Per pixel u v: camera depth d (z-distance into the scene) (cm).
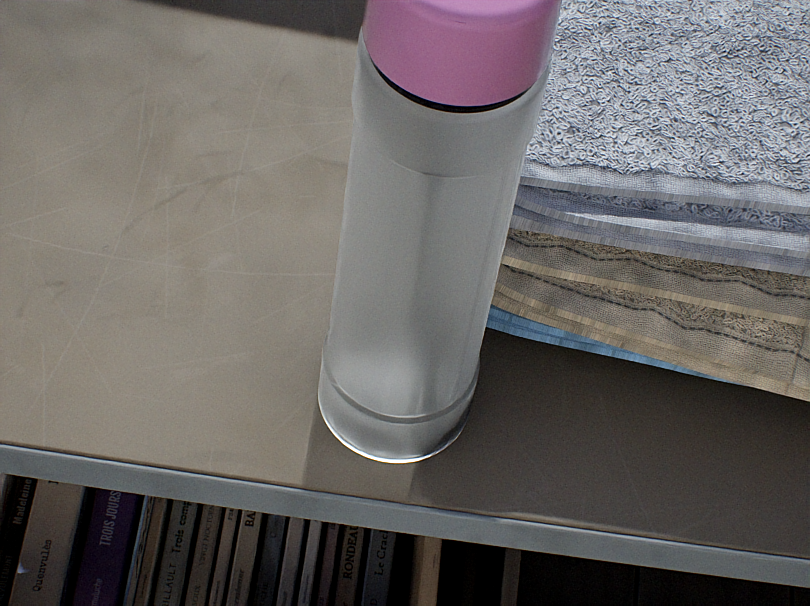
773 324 63.9
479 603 115.4
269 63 71.9
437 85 47.8
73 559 101.0
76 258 66.1
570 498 62.7
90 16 72.4
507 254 63.6
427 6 46.1
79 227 66.9
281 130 70.1
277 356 64.7
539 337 65.3
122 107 70.1
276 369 64.4
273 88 71.2
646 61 67.1
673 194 64.0
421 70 47.6
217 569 100.7
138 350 64.3
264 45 72.4
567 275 63.9
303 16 73.4
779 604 121.4
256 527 101.7
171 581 101.0
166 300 65.5
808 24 68.8
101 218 67.2
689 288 63.8
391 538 103.8
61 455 61.9
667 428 64.5
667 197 64.1
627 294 64.0
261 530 103.9
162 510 102.4
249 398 63.7
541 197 63.7
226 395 63.6
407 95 48.8
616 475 63.3
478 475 62.8
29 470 62.7
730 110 66.2
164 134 69.5
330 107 71.0
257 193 68.4
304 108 70.8
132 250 66.5
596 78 66.4
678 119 65.7
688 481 63.4
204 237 67.1
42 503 101.1
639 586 121.3
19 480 104.1
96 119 69.6
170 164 68.8
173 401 63.3
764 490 63.5
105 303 65.2
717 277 64.1
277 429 63.1
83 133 69.2
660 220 63.8
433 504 62.1
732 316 63.9
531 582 120.7
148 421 62.8
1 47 71.2
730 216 64.1
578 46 67.2
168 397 63.4
